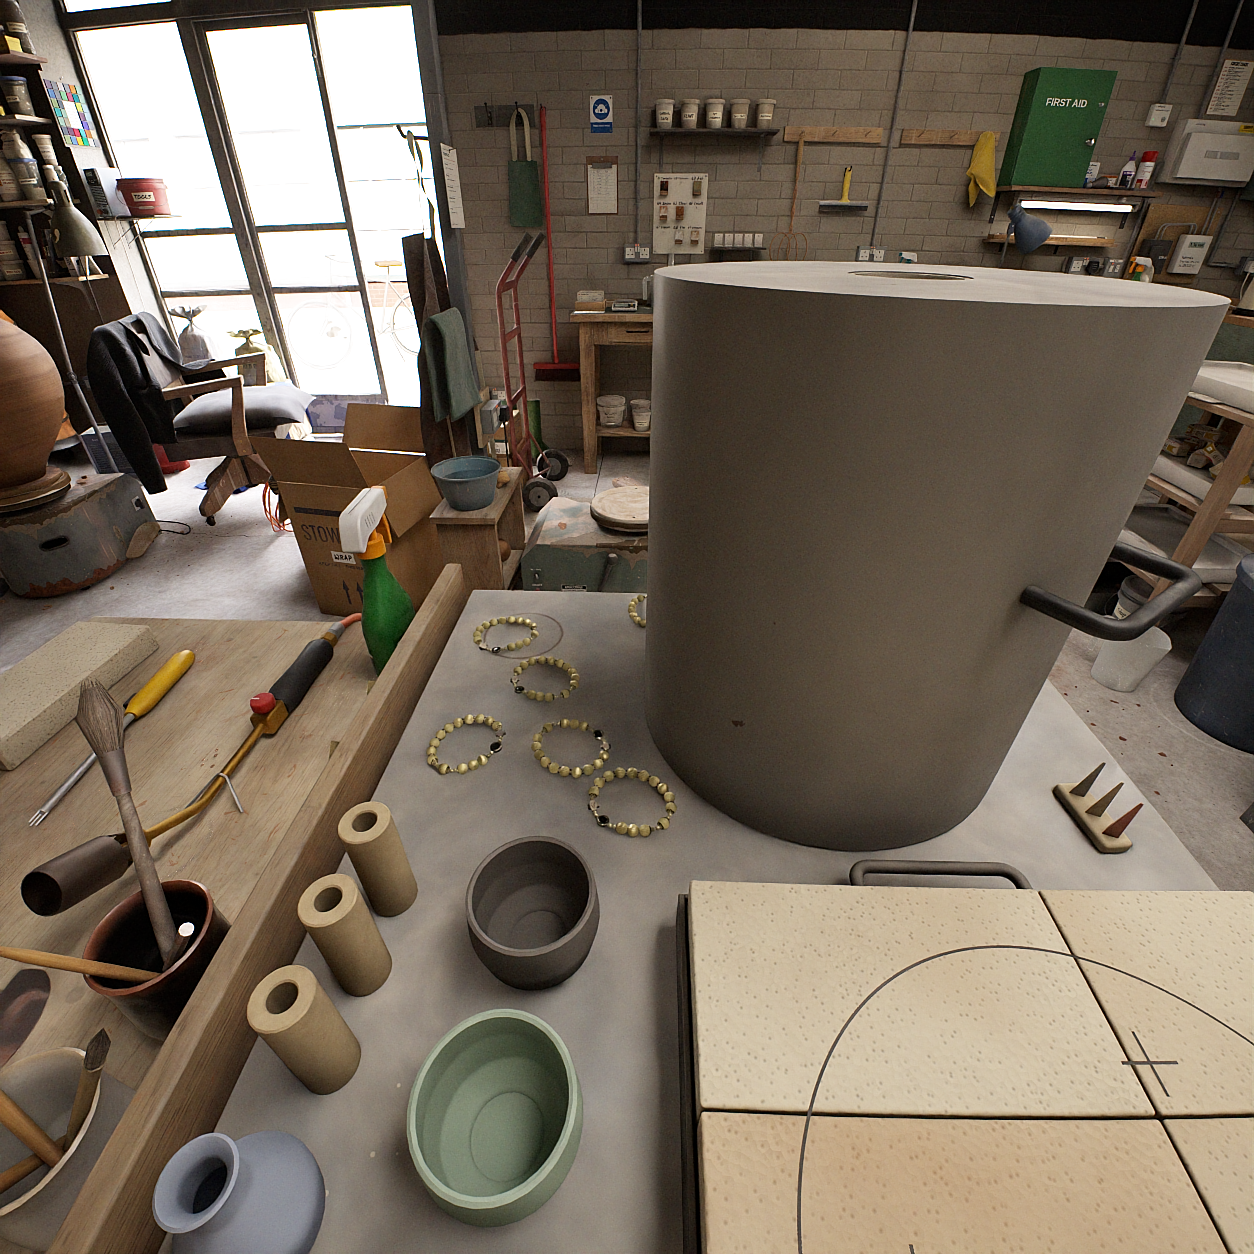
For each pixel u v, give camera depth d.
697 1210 0.273
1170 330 0.260
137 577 2.449
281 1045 0.290
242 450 2.663
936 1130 0.266
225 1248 0.236
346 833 0.377
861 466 0.302
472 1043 0.319
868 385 0.281
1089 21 2.507
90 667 0.698
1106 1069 0.284
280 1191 0.257
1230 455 1.554
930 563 0.319
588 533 1.982
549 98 2.789
